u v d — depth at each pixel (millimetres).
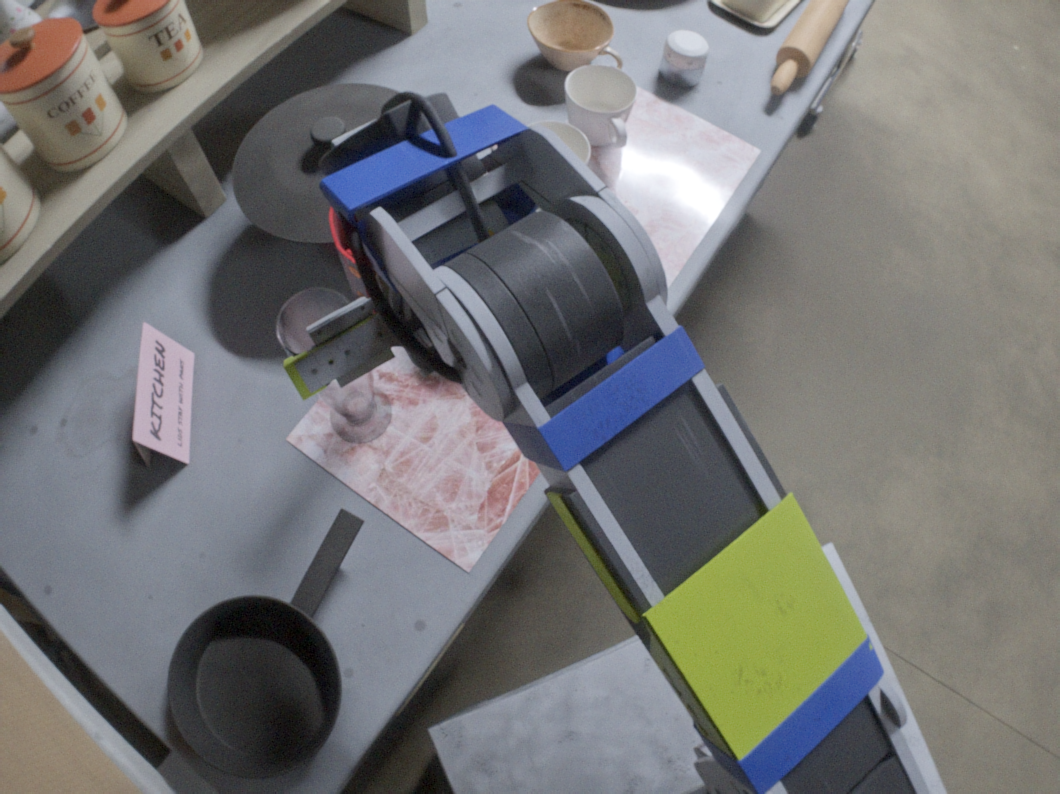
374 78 934
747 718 229
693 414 237
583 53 875
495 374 216
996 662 1311
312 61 950
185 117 700
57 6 810
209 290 795
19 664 585
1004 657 1314
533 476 712
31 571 658
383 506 697
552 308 219
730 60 964
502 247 226
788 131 910
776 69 961
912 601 1372
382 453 719
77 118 616
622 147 833
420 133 258
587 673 658
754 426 1529
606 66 849
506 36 971
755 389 1564
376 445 722
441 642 649
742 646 231
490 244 230
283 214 705
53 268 809
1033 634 1331
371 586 667
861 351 1608
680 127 902
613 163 873
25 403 735
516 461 718
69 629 637
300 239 700
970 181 1848
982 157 1894
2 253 615
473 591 667
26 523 679
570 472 223
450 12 994
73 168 664
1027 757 1221
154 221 836
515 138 261
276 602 624
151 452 716
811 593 239
